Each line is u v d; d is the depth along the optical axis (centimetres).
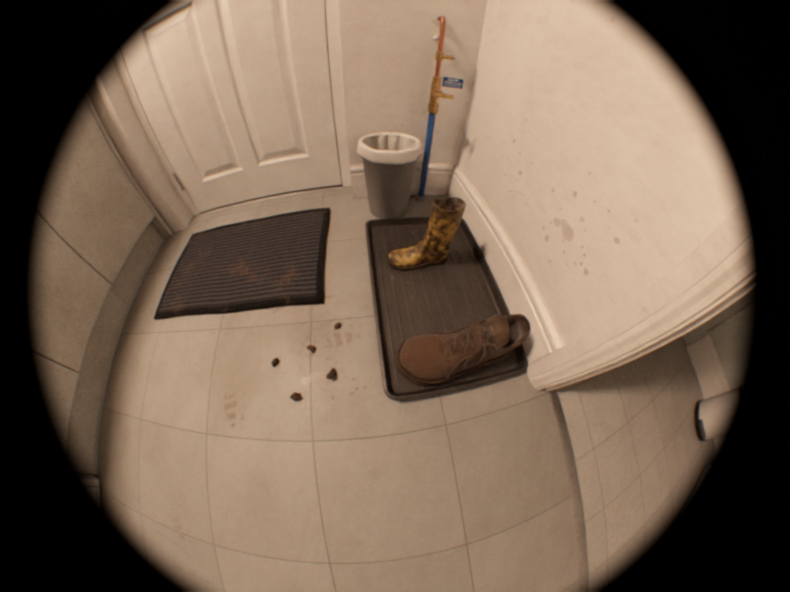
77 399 22.2
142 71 24.1
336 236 75.1
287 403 44.8
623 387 44.9
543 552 22.8
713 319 35.3
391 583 22.0
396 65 47.0
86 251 30.7
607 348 26.5
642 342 20.1
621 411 40.8
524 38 25.7
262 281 62.8
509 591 17.7
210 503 27.6
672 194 13.2
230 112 53.5
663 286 16.3
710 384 31.8
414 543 28.2
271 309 58.4
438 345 45.0
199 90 41.8
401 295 62.1
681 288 13.5
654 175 15.1
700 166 7.9
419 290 63.2
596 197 26.7
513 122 42.1
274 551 24.1
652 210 17.0
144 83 28.1
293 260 67.7
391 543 28.2
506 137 46.7
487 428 42.9
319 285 62.2
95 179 29.5
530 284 48.4
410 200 88.6
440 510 32.7
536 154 38.4
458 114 62.6
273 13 29.4
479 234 69.9
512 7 22.3
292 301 59.0
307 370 49.7
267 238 73.7
